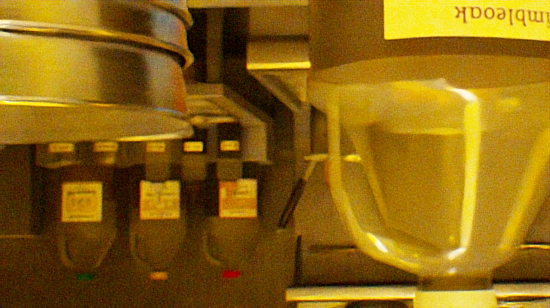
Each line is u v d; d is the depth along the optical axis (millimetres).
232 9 3898
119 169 3840
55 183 3839
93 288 3793
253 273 3786
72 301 3789
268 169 3828
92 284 3795
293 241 3797
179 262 3797
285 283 3780
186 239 3806
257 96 3860
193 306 3778
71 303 3789
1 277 3805
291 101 3511
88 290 3792
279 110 3852
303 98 3674
